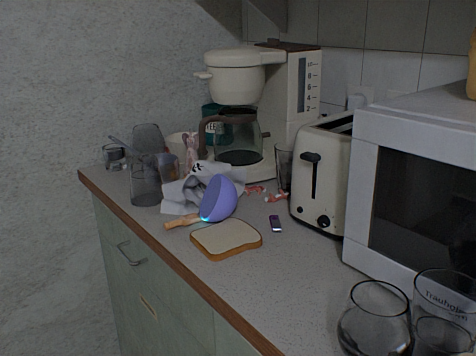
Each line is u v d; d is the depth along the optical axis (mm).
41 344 1210
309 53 921
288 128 966
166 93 1224
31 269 1126
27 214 1077
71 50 1028
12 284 1106
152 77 1182
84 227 1186
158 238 769
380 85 967
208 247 711
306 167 740
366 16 950
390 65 933
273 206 876
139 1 1096
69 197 1134
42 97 1018
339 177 690
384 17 915
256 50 896
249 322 558
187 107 1283
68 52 1025
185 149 1110
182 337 854
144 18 1118
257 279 644
